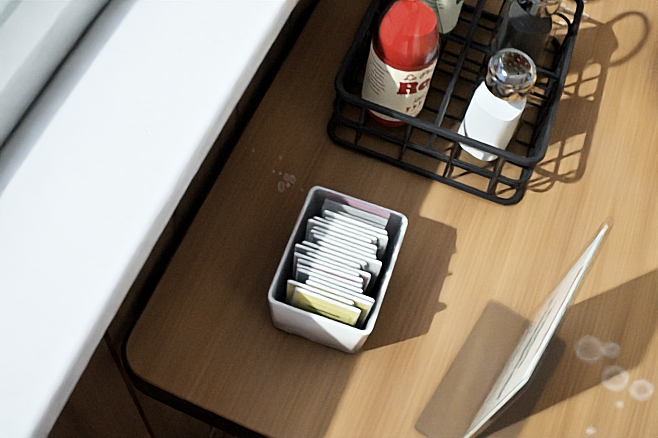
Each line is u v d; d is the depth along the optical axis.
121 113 0.425
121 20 0.456
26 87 0.414
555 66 0.668
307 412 0.521
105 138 0.417
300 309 0.502
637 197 0.625
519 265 0.588
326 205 0.531
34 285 0.373
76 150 0.412
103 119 0.422
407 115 0.570
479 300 0.571
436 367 0.544
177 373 0.526
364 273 0.501
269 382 0.529
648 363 0.556
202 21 0.460
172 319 0.545
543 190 0.621
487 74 0.556
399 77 0.566
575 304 0.575
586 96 0.670
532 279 0.583
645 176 0.636
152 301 0.550
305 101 0.643
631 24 0.717
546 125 0.577
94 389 0.542
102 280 0.378
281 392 0.526
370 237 0.513
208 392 0.522
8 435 0.337
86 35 0.449
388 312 0.561
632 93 0.677
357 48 0.597
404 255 0.584
